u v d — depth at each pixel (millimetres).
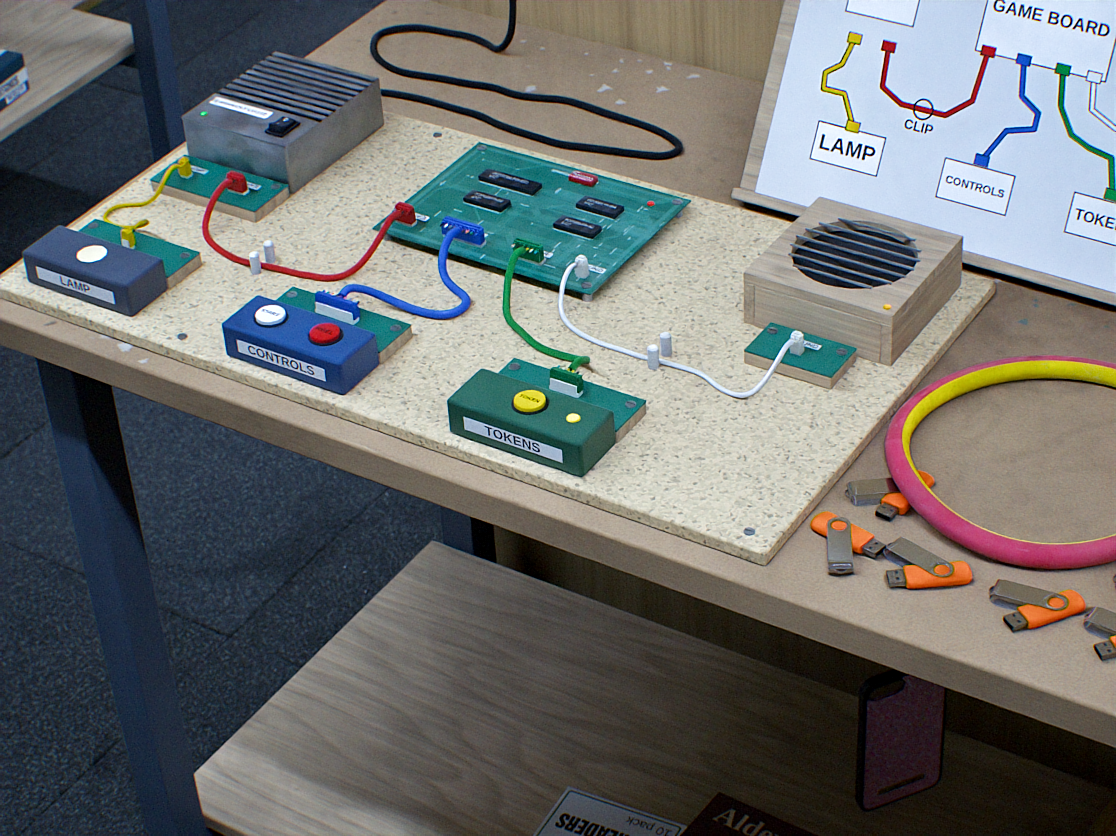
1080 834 2170
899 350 1715
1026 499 1602
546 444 1624
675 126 2023
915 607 1521
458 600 2478
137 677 2084
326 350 1709
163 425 3234
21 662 2861
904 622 1510
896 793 2211
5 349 3401
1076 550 1533
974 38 1810
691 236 1861
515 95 2071
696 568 1565
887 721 2146
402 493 3089
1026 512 1591
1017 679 1464
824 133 1875
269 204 1917
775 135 1896
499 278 1827
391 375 1732
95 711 2786
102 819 2644
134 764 2174
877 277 1719
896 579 1534
